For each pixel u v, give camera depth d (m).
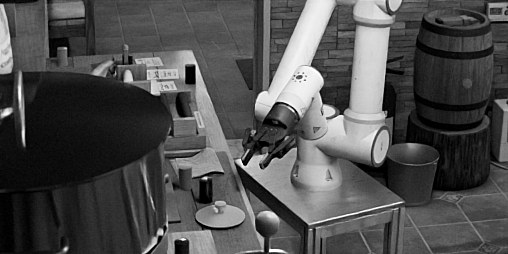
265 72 5.080
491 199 4.862
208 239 2.681
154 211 1.261
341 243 4.510
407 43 5.156
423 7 5.107
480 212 4.754
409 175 4.731
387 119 4.971
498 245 4.498
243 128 5.520
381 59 3.215
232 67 6.269
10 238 1.155
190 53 3.865
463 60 4.742
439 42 4.750
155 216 1.266
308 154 3.362
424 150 4.890
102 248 1.200
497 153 5.208
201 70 6.223
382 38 3.196
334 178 3.391
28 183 1.137
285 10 5.000
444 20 4.784
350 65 5.148
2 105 1.286
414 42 5.160
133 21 6.979
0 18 2.074
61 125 1.240
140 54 3.852
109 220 1.195
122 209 1.205
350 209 3.280
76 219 1.170
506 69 5.286
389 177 4.808
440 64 4.767
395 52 5.163
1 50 2.061
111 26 6.891
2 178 1.142
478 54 4.750
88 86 1.356
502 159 5.197
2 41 2.066
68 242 1.158
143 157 1.200
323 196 3.352
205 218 2.775
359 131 3.256
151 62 3.781
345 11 5.051
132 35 6.742
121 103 1.310
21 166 1.160
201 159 3.067
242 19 7.027
